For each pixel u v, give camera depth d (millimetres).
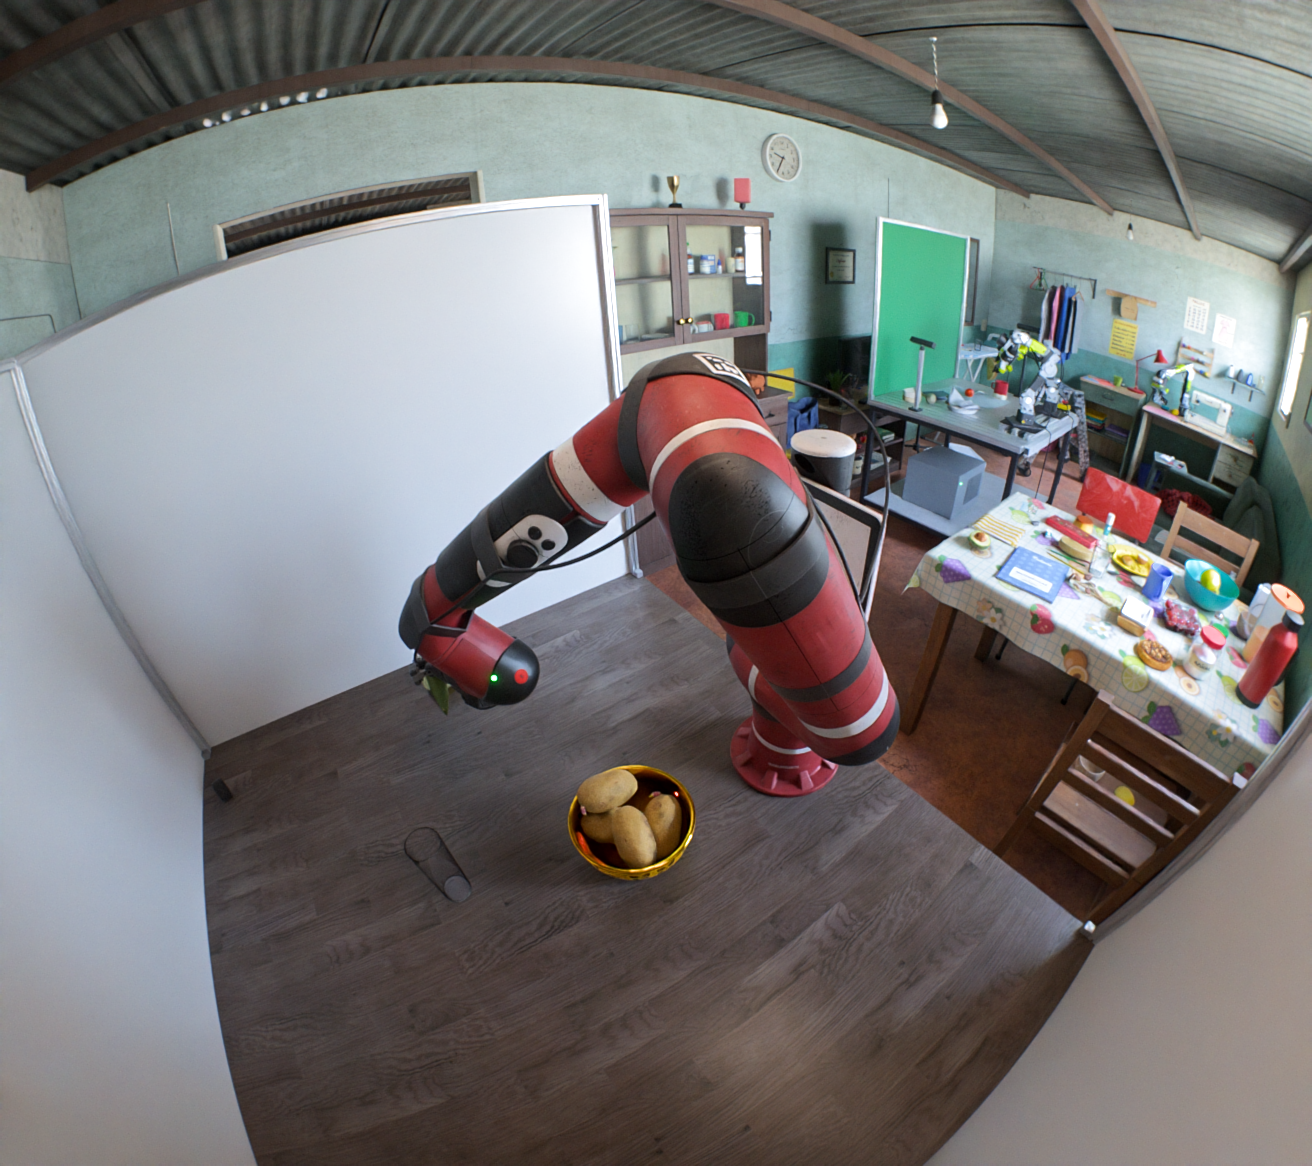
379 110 1428
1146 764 1499
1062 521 1572
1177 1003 217
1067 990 495
